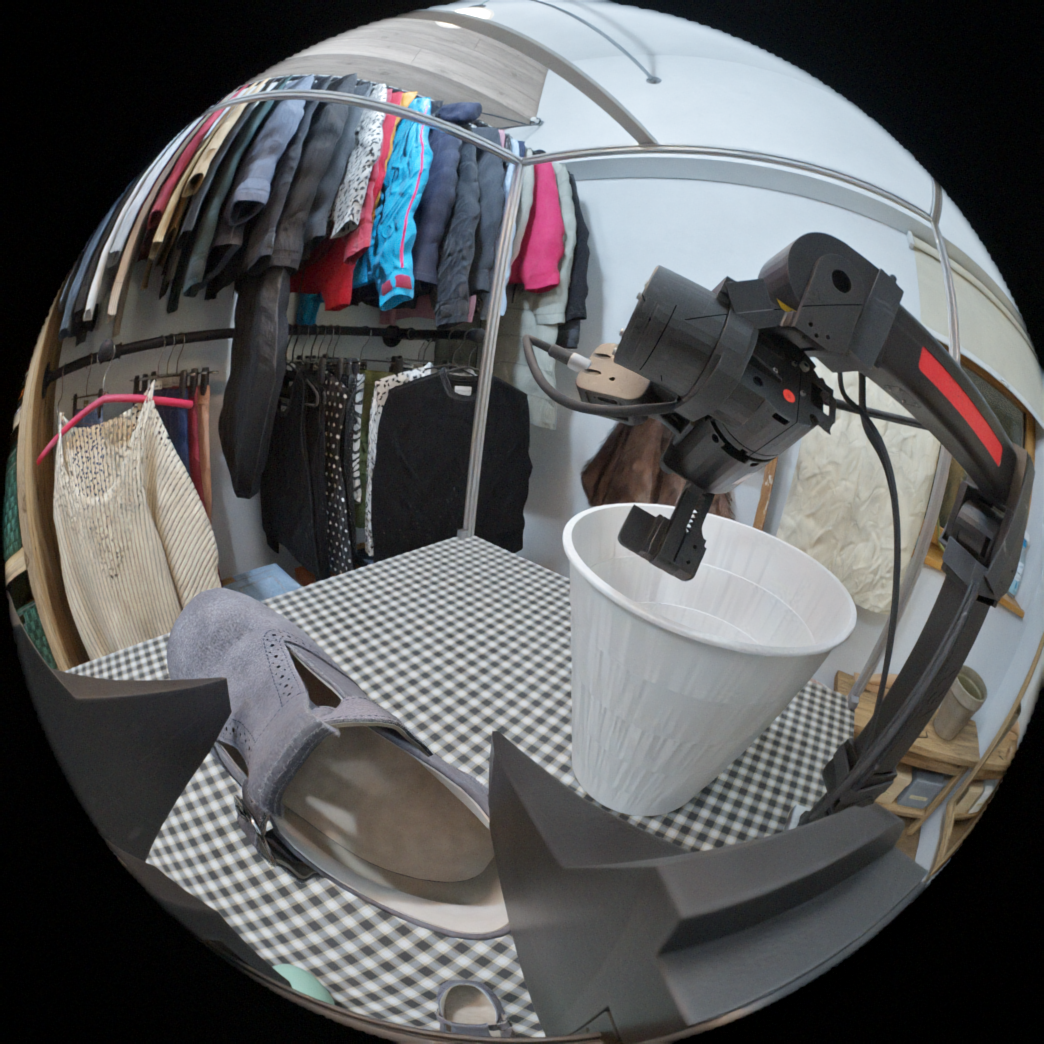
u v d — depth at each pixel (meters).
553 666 0.639
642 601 0.511
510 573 0.899
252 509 1.171
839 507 1.036
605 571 0.474
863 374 0.202
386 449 0.982
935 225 0.250
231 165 0.355
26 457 0.216
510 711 0.538
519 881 0.051
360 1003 0.114
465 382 1.079
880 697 0.193
